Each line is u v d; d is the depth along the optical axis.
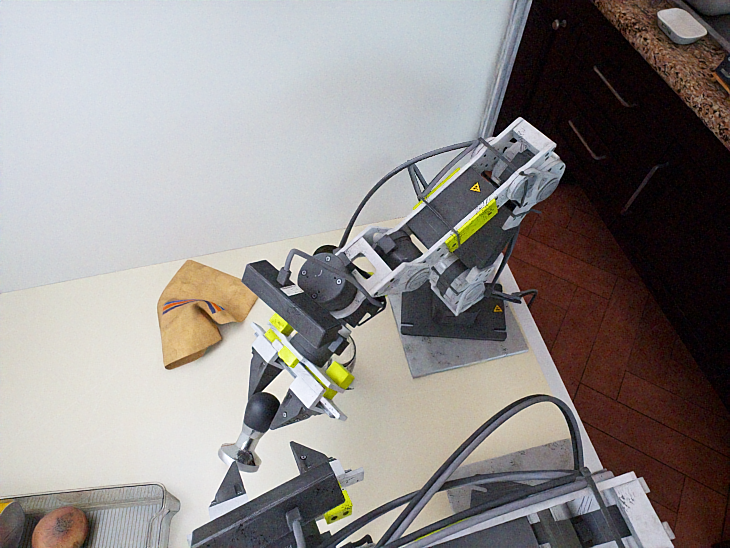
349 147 0.894
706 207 1.182
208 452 0.841
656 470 1.486
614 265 1.888
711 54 1.107
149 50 0.656
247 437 0.614
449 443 0.849
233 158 0.851
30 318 0.980
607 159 1.488
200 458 0.835
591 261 1.899
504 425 0.865
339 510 0.514
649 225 1.384
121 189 0.850
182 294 1.006
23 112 0.688
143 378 0.912
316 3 0.655
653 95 1.242
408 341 0.939
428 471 0.824
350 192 1.002
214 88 0.727
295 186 0.948
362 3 0.670
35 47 0.618
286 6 0.649
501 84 0.832
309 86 0.763
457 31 0.742
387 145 0.913
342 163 0.925
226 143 0.819
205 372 0.919
